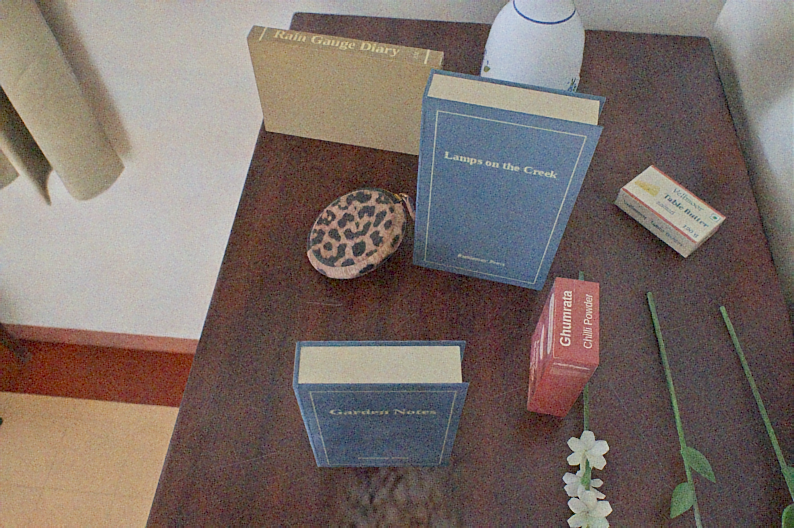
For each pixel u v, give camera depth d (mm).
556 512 530
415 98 680
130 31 1038
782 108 737
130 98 1161
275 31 667
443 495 537
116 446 1866
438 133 505
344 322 627
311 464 550
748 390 591
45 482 1808
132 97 1158
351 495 536
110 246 1576
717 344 617
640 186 692
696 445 562
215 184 1342
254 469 547
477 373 598
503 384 592
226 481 542
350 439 489
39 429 1892
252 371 598
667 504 534
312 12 904
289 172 735
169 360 2019
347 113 719
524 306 639
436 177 548
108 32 1044
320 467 549
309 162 743
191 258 1588
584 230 692
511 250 606
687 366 604
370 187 723
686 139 769
